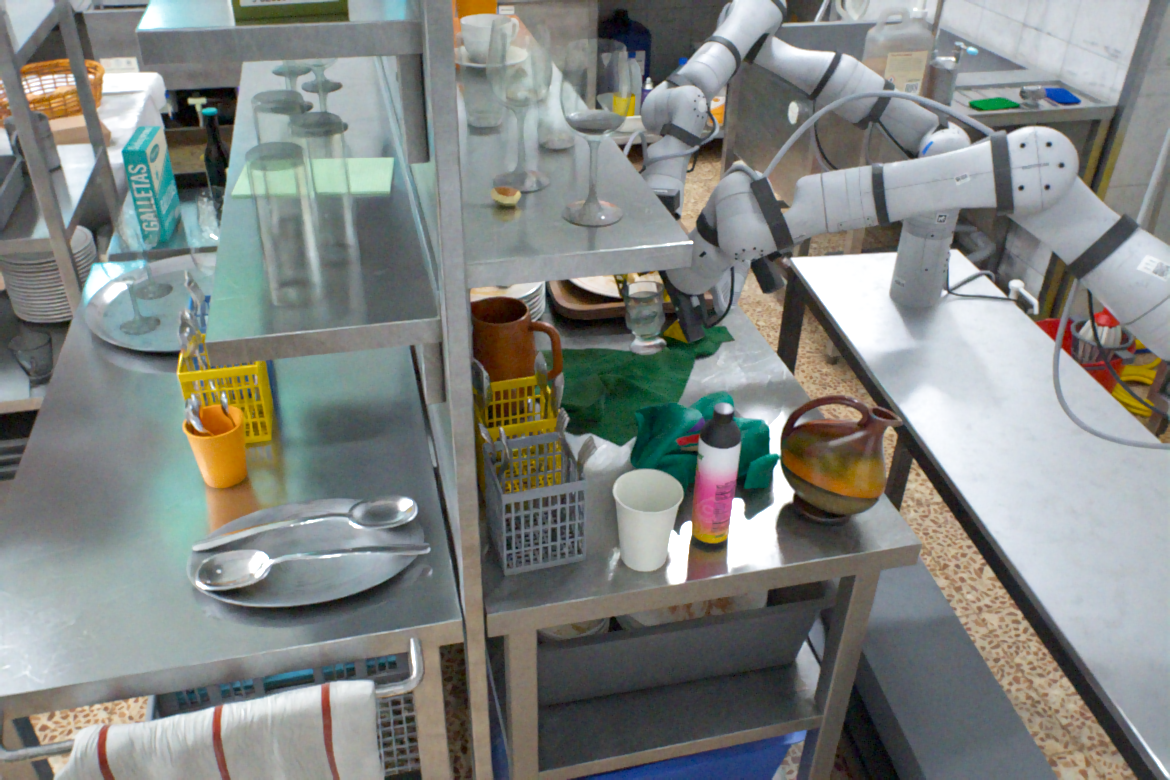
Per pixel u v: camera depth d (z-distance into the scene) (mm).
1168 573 1305
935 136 1751
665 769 1685
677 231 1087
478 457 1422
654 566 1297
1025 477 1469
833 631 1504
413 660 1208
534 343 1551
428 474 1459
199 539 1333
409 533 1326
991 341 1799
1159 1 2902
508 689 1375
